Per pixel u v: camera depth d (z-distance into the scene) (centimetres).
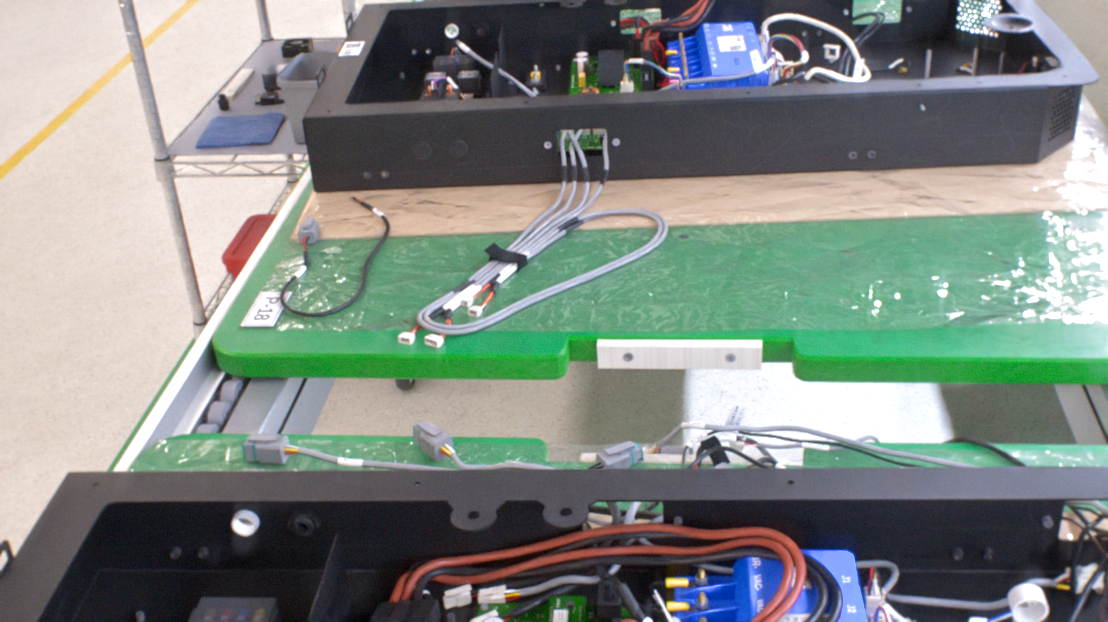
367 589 97.9
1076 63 155.1
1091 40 417.7
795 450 241.1
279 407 129.1
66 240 336.8
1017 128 152.5
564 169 154.7
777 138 154.3
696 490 90.2
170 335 291.5
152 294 308.6
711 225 147.3
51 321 300.3
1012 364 120.6
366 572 99.6
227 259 257.8
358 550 98.8
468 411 258.5
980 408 248.9
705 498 89.4
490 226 149.6
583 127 154.4
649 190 155.3
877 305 130.0
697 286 135.5
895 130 153.2
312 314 134.4
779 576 88.4
